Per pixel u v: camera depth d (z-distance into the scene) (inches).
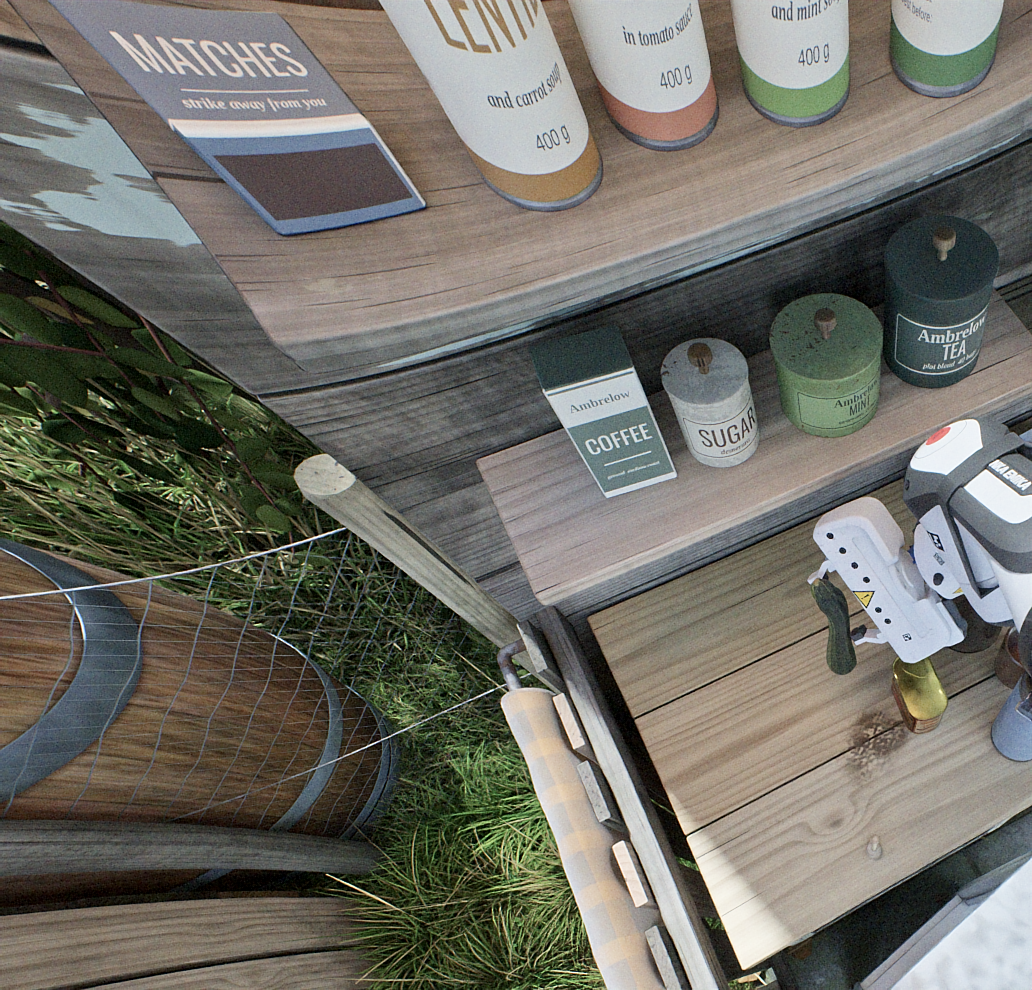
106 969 48.23
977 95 19.23
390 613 77.90
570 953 64.98
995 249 26.80
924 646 30.32
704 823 36.40
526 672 70.89
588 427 24.29
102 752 47.79
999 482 17.65
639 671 39.46
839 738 38.16
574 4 16.94
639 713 38.57
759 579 41.76
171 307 21.73
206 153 15.72
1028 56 19.63
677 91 17.53
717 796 36.91
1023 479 16.98
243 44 16.28
